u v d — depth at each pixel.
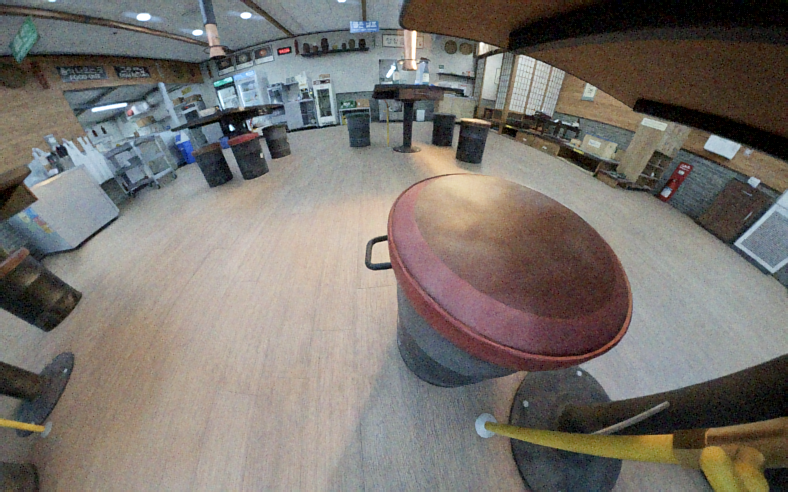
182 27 1.279
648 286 0.514
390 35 3.420
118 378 0.214
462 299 0.125
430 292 0.136
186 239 0.808
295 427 0.286
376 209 1.024
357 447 0.269
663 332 0.339
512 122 3.437
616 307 0.100
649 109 0.188
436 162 1.711
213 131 3.664
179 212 1.093
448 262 0.147
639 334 0.368
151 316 0.414
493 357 0.107
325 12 2.286
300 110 3.949
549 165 2.035
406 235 0.181
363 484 0.209
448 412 0.328
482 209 0.206
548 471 0.181
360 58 3.746
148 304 0.448
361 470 0.231
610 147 1.651
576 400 0.274
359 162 1.706
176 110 3.399
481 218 0.191
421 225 0.186
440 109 4.573
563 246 0.154
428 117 5.113
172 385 0.275
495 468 0.218
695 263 0.561
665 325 0.355
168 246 0.751
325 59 3.608
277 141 1.960
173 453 0.155
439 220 0.191
